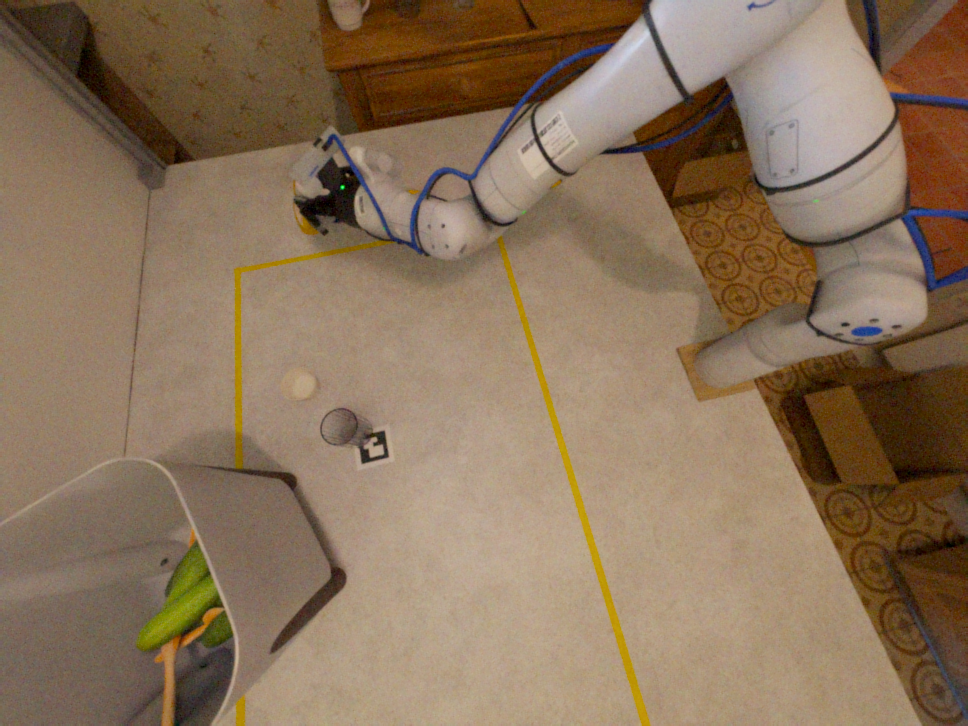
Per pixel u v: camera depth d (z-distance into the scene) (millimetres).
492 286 771
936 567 1109
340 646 566
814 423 1339
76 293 641
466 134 913
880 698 538
